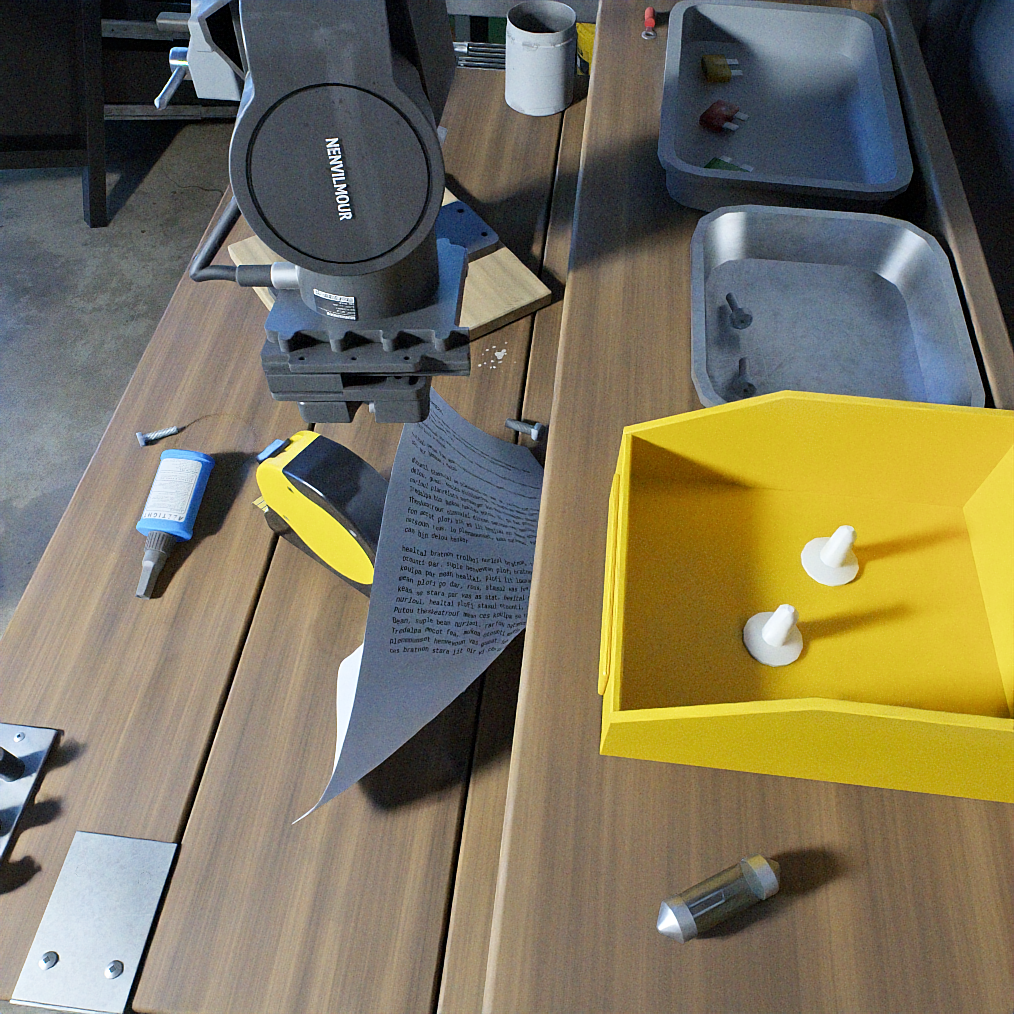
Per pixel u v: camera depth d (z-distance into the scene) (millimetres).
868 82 415
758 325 330
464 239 748
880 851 226
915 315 323
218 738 517
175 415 663
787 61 449
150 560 571
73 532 601
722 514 283
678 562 272
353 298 320
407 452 444
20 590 1477
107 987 440
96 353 1803
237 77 842
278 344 326
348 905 465
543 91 881
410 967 448
